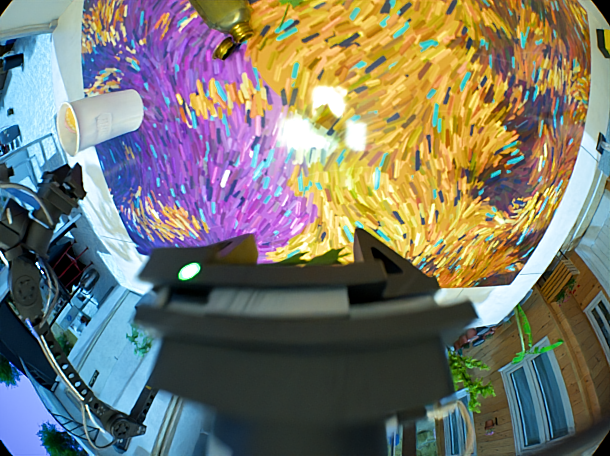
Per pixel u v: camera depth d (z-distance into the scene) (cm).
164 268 6.1
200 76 27.8
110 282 282.0
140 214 49.8
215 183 40.8
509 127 23.3
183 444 124.9
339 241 45.3
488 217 35.4
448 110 25.7
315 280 5.4
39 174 149.7
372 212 39.9
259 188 40.3
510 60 15.6
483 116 24.2
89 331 182.6
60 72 20.9
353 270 5.5
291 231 45.5
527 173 26.9
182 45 23.8
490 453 75.4
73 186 18.8
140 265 67.1
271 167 37.3
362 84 26.6
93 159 40.2
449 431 182.6
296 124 32.1
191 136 35.0
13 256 8.5
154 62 25.4
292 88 28.5
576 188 22.3
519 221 33.8
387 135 30.8
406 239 42.5
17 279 8.9
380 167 34.4
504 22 11.2
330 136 32.6
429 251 43.5
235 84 28.7
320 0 18.6
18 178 115.6
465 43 17.5
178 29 21.6
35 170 145.9
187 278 5.7
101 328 197.8
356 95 27.8
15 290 8.1
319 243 46.4
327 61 25.1
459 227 38.4
